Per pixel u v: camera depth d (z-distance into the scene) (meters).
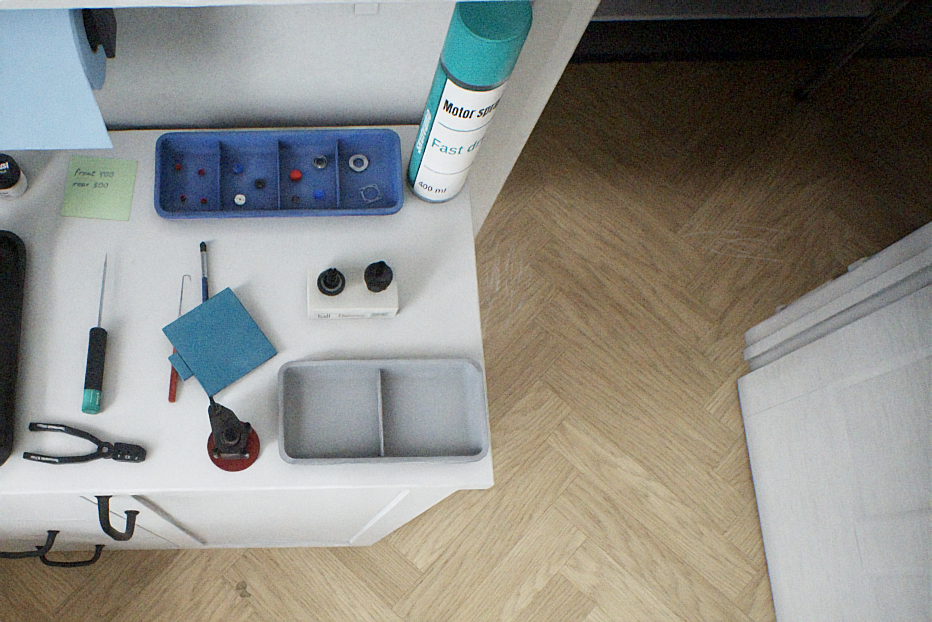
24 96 0.491
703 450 1.482
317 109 0.665
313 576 1.426
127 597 1.417
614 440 1.488
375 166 0.655
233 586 1.421
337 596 1.417
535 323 1.547
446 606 1.412
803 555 1.323
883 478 1.154
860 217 1.602
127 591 1.420
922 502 1.085
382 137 0.648
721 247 1.587
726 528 1.446
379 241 0.641
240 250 0.639
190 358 0.604
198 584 1.422
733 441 1.487
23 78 0.474
